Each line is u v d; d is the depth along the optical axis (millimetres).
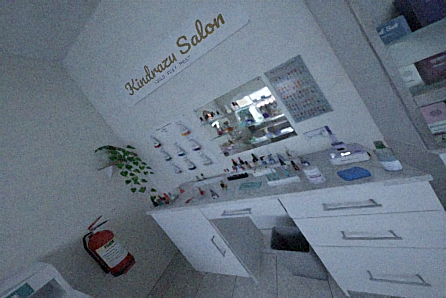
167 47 1083
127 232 1272
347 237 609
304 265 885
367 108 806
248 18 854
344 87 816
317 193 603
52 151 1157
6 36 1134
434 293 598
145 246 1324
